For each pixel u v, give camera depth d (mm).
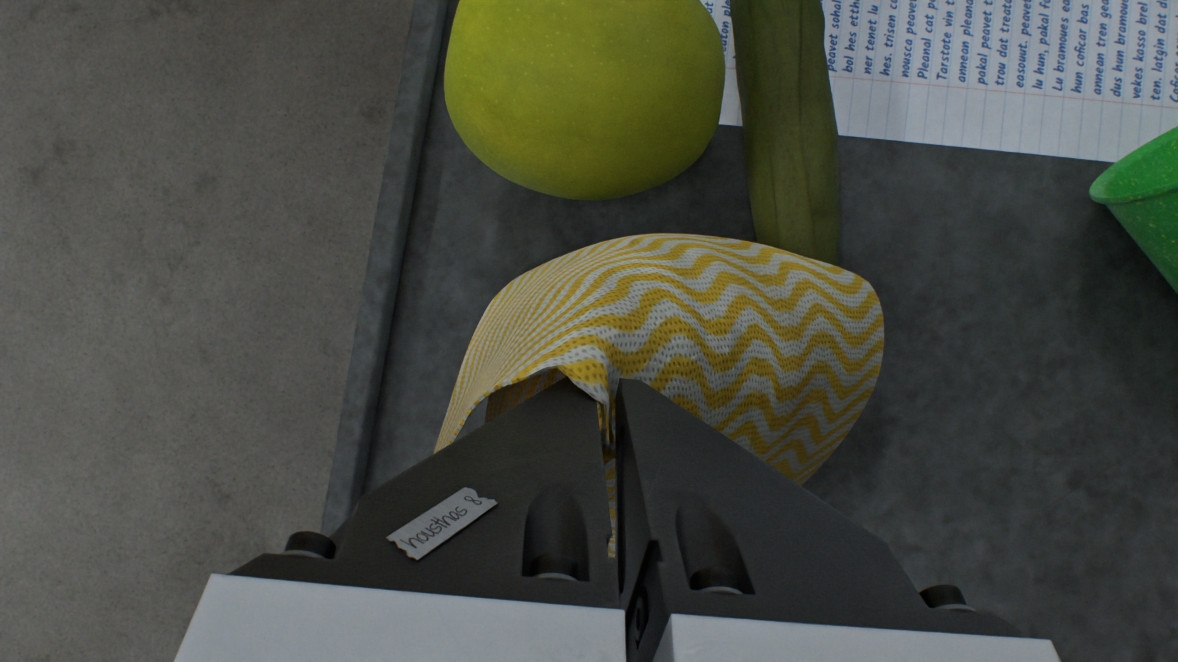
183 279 1220
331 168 1192
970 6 297
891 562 92
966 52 296
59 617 1223
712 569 86
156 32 1251
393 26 1189
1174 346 280
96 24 1270
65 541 1228
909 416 293
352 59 1197
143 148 1243
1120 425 282
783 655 75
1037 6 293
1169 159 279
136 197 1240
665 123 240
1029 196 291
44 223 1264
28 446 1247
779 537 95
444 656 71
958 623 82
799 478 271
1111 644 278
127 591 1207
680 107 240
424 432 321
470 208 323
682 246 217
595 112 232
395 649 71
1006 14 295
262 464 1184
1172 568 276
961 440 290
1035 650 78
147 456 1213
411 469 100
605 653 73
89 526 1223
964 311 292
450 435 227
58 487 1235
